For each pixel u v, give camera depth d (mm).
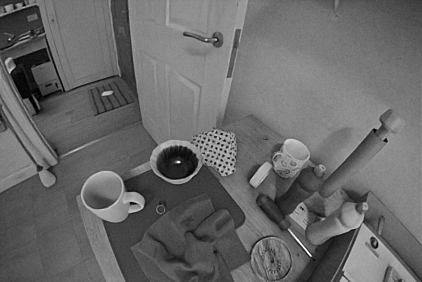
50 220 902
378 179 352
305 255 315
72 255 793
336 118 411
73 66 1872
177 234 329
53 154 1190
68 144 1379
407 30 179
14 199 918
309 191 292
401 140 275
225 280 269
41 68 1643
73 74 1939
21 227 803
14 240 727
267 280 272
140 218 345
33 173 1089
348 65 327
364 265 244
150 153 1424
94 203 300
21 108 797
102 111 1739
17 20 1270
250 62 575
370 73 290
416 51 182
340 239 303
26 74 1792
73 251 811
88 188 284
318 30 346
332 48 340
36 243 771
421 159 238
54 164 1202
